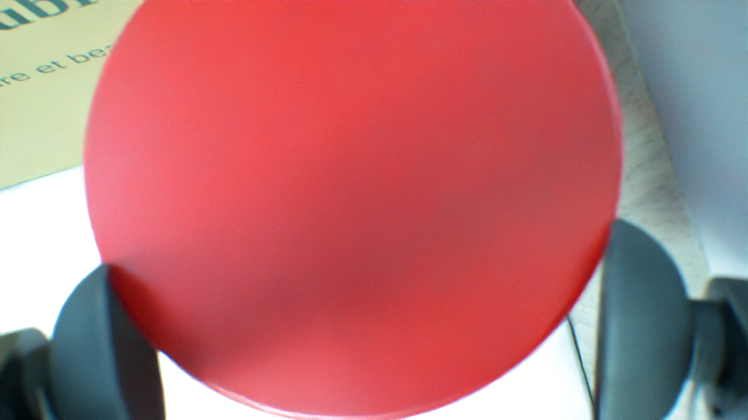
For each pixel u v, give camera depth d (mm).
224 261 85
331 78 89
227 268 85
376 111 87
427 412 79
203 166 89
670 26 111
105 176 90
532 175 83
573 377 224
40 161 243
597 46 86
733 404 55
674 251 130
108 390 73
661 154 125
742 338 66
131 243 87
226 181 88
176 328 84
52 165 250
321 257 84
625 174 146
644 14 120
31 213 260
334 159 87
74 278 252
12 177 251
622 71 135
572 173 82
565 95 85
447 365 79
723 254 110
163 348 84
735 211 103
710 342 74
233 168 88
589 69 85
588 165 82
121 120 92
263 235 85
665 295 71
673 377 70
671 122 118
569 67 85
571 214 81
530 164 83
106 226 88
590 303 199
